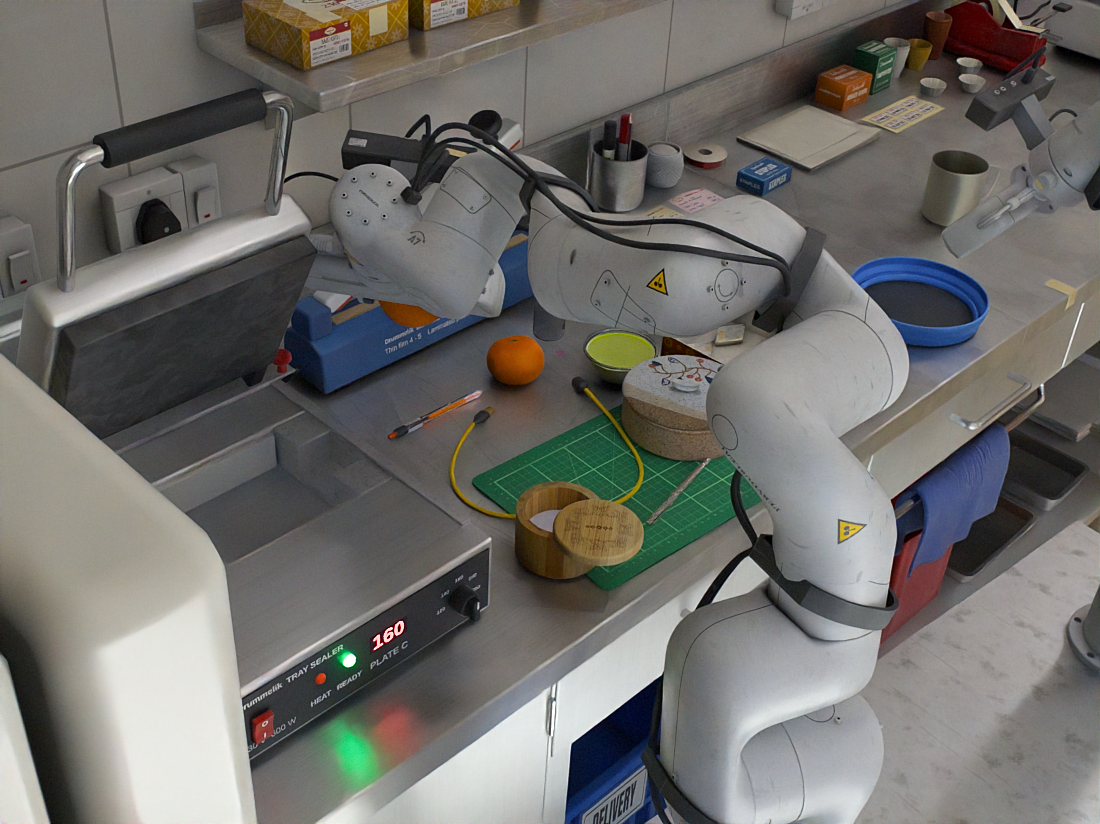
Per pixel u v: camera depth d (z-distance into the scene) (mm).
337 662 1173
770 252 959
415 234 1140
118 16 1387
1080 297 1900
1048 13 2571
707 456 1519
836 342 941
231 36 1446
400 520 1275
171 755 83
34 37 1334
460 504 1452
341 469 1388
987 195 2031
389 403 1591
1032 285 1880
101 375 1152
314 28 1366
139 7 1399
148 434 1350
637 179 1966
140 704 79
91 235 1482
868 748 1035
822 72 2372
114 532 79
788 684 950
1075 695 1486
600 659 1395
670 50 2062
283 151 1159
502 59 1813
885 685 1485
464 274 1133
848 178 2120
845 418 935
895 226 2000
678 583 1398
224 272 1174
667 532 1426
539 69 1873
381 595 1194
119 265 1126
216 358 1274
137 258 1136
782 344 930
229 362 1301
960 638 1548
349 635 1167
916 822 1341
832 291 987
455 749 1225
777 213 997
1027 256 1946
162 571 77
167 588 77
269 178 1184
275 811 1127
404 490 1310
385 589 1201
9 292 1400
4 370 92
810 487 889
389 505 1292
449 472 1494
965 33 2538
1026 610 1590
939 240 1972
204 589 79
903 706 1462
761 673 942
